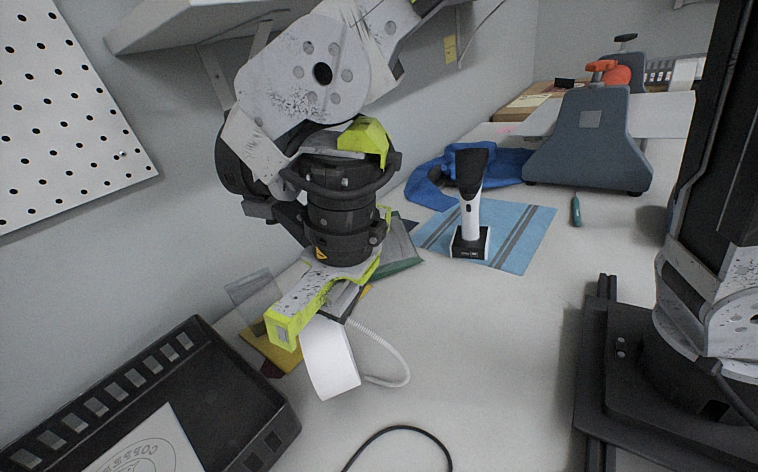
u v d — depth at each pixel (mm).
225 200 535
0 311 359
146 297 472
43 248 375
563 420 316
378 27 154
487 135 1111
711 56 181
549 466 287
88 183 378
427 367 394
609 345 331
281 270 660
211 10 256
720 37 173
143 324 477
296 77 170
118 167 397
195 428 382
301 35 157
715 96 182
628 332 339
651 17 1336
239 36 484
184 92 454
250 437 359
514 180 754
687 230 231
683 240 237
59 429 376
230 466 283
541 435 308
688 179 216
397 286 533
